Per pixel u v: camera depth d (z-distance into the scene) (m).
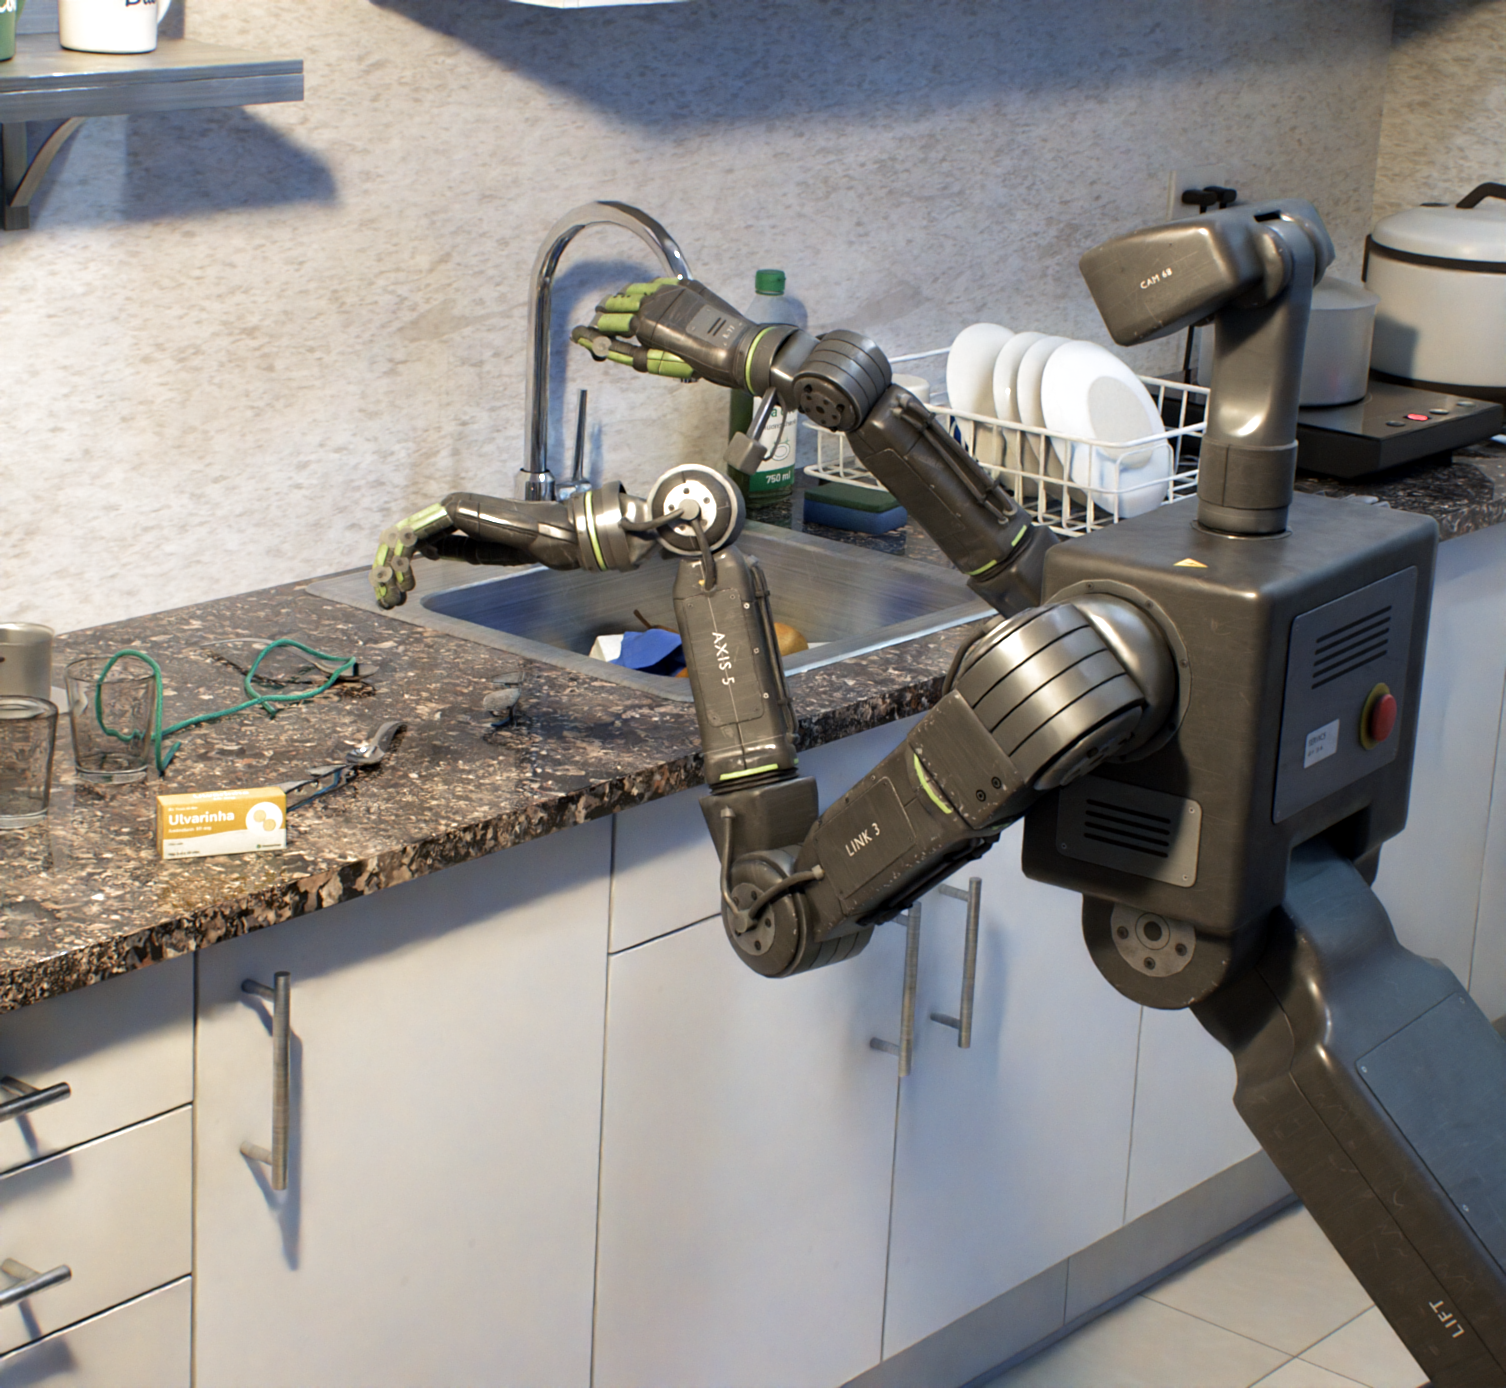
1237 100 4.273
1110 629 2.163
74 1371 2.390
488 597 3.198
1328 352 3.843
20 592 2.916
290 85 2.729
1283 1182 3.949
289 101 2.732
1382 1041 2.276
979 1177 3.289
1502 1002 4.156
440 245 3.219
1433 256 4.112
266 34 2.992
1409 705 2.378
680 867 2.803
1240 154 4.308
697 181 3.491
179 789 2.569
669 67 3.418
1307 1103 2.242
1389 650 2.322
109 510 2.973
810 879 2.311
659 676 2.915
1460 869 3.979
